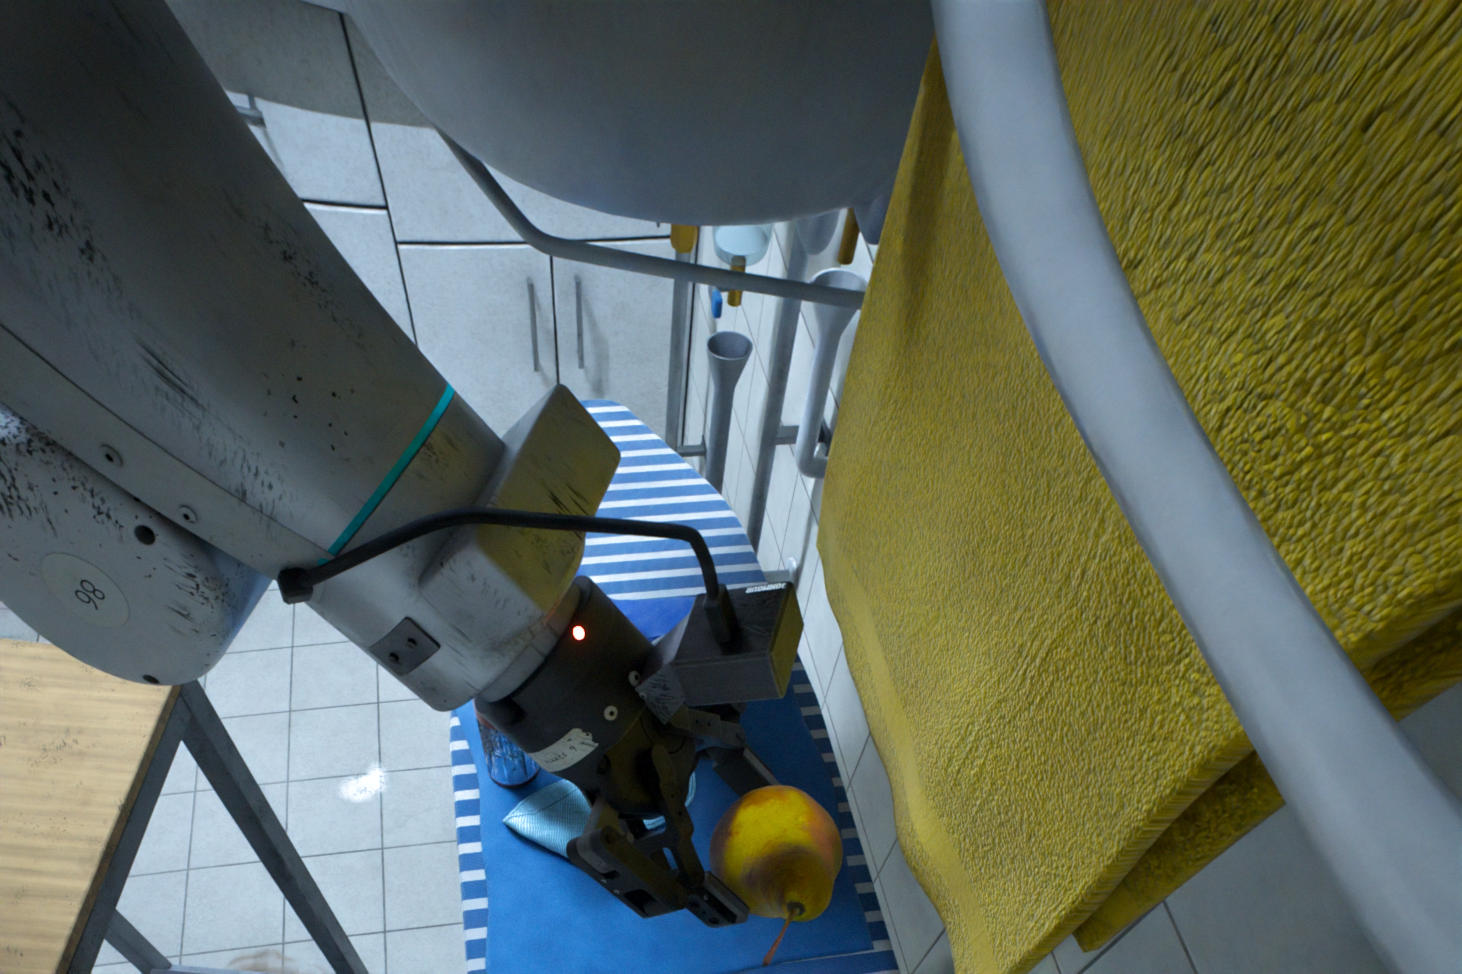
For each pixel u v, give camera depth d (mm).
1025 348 262
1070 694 260
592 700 364
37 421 285
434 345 1754
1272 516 189
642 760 402
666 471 1039
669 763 405
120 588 332
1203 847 247
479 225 1603
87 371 267
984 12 146
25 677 844
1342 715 90
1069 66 254
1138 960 652
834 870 421
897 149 467
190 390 266
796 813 434
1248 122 202
